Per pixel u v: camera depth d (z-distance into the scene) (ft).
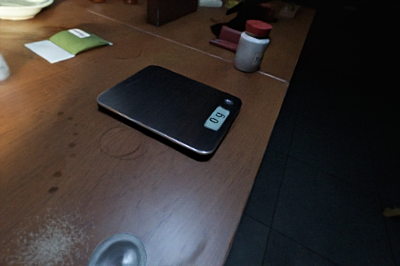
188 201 0.826
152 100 1.165
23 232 0.679
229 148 1.062
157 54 1.707
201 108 1.173
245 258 3.241
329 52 7.883
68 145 0.938
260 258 3.271
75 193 0.788
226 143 1.084
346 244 3.629
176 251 0.693
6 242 0.656
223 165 0.979
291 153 5.026
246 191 0.894
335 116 6.439
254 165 1.004
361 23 7.025
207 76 1.558
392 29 6.805
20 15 1.743
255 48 1.536
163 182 0.872
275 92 1.525
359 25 7.074
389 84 7.637
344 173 4.795
